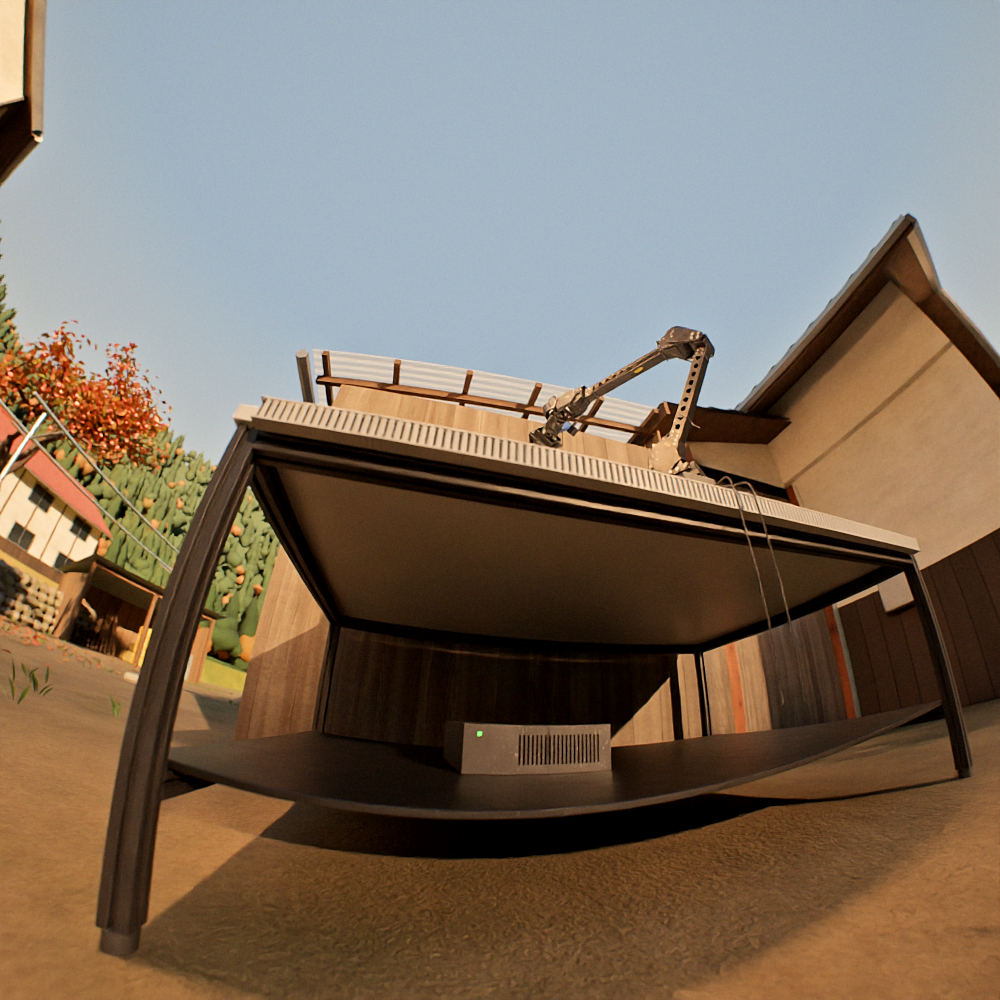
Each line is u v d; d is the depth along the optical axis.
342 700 1.466
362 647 1.613
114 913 0.173
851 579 1.080
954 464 1.804
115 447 4.627
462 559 0.932
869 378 2.537
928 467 2.019
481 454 0.573
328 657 1.417
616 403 2.824
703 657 1.829
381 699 1.516
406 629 1.563
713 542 0.823
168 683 0.332
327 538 0.874
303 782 0.405
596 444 2.681
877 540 0.782
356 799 0.374
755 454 3.577
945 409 1.886
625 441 3.208
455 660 1.696
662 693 1.841
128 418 4.939
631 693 1.806
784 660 2.355
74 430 4.037
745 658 2.288
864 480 2.608
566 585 1.063
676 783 0.515
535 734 0.764
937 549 1.873
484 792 0.507
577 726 0.793
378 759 0.768
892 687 1.966
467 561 0.941
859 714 2.145
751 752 0.739
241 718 1.290
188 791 0.344
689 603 1.217
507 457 0.586
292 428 0.524
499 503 0.625
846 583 1.114
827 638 2.573
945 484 1.867
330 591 1.238
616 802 0.427
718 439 3.421
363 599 1.284
